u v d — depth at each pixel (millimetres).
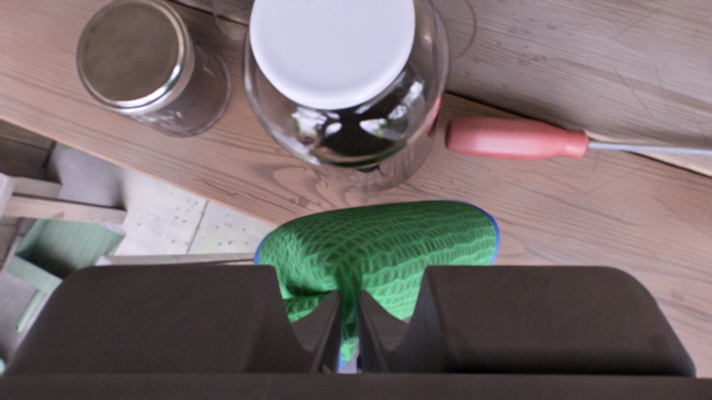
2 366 1217
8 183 907
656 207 351
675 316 342
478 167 371
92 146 416
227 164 398
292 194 388
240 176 396
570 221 358
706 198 348
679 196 350
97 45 330
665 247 348
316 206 385
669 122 357
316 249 162
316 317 111
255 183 393
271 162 393
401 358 61
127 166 410
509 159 369
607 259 352
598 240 354
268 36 203
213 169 399
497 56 378
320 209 384
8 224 1329
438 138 378
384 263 162
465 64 381
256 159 395
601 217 356
